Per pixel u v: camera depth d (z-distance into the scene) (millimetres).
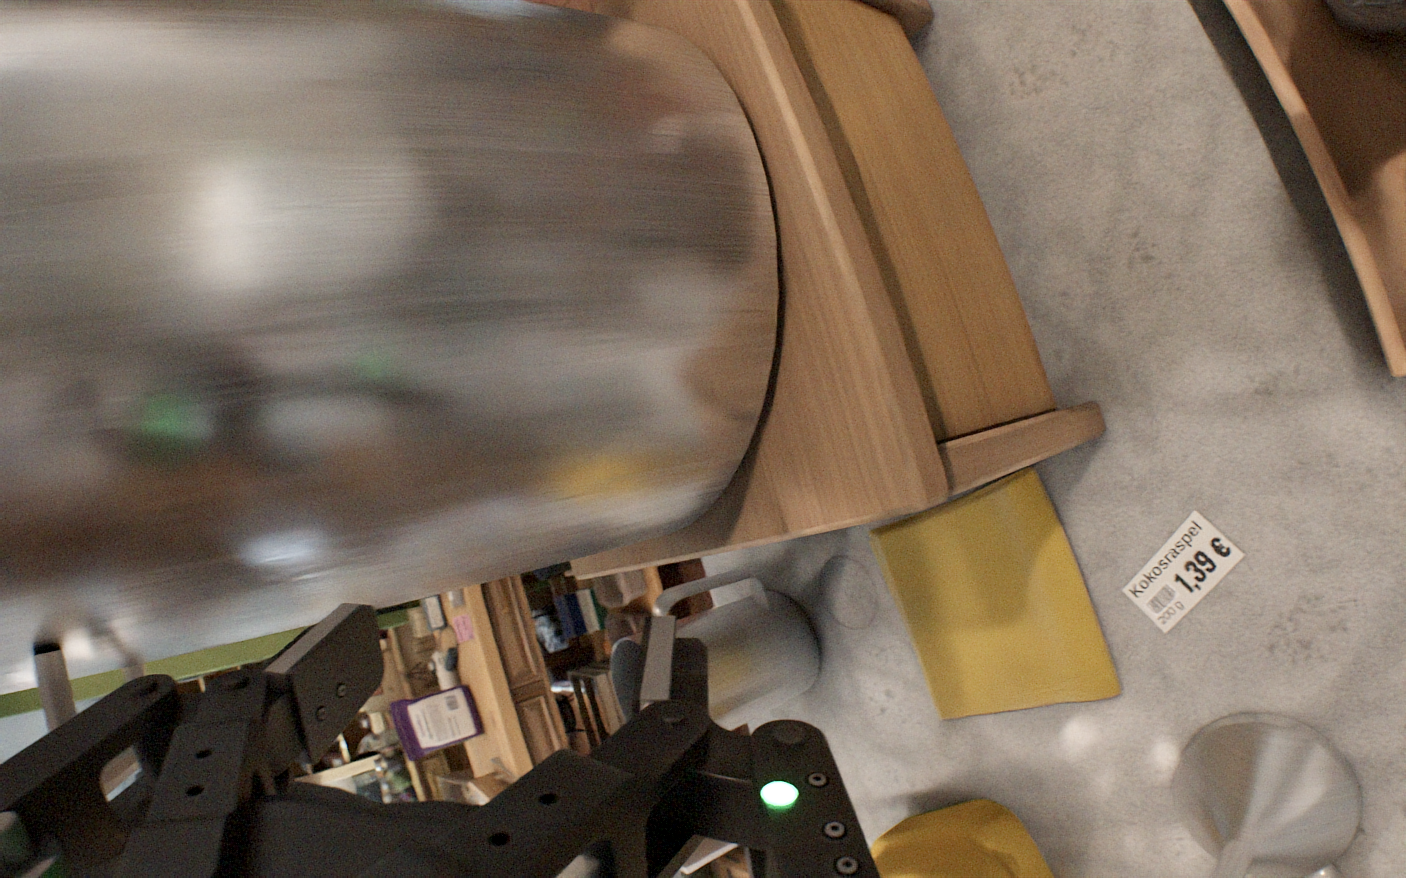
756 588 550
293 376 151
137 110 122
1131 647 330
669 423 233
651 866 93
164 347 130
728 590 652
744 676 504
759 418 268
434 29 177
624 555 384
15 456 114
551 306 189
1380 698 220
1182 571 302
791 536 266
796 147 225
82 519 130
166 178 126
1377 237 200
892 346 220
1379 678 221
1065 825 372
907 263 277
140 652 175
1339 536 234
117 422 128
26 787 68
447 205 167
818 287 230
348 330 157
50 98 110
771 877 75
